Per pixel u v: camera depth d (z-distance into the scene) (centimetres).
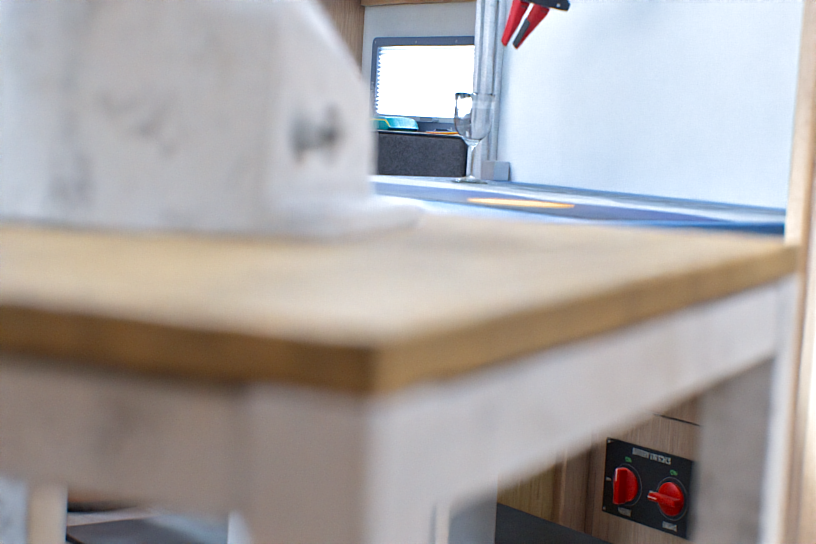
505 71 293.3
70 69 56.1
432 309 38.1
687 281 55.0
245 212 57.3
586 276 49.1
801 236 169.6
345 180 67.4
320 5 469.9
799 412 170.7
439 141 407.8
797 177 169.8
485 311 38.7
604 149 272.2
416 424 35.4
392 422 34.2
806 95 168.7
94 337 36.6
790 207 170.6
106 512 356.0
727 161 249.7
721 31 250.4
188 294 38.3
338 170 66.4
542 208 197.3
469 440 38.7
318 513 34.3
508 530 268.2
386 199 71.8
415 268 48.5
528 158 288.4
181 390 35.9
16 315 37.5
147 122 56.2
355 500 33.9
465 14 440.5
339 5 473.8
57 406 37.4
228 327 35.0
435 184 254.2
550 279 47.4
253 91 57.4
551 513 313.8
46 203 55.7
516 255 55.5
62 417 37.3
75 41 56.1
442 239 61.2
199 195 56.6
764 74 243.4
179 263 45.8
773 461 71.2
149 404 36.3
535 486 310.4
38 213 55.7
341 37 475.5
